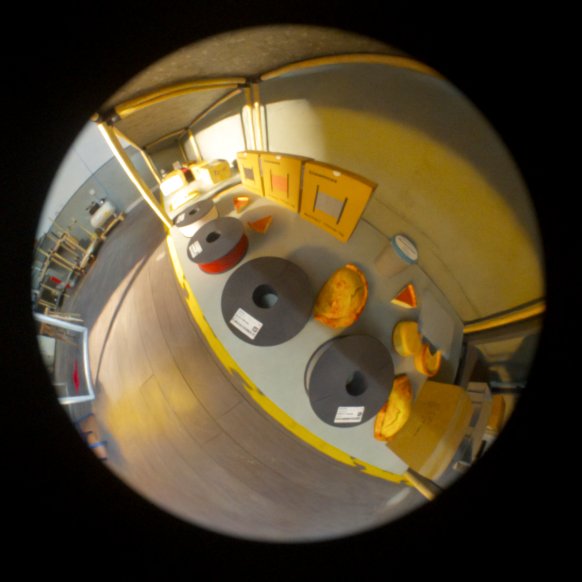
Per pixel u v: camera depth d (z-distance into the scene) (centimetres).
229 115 39.3
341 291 27.8
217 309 29.6
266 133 43.3
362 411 14.6
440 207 20.4
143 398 22.9
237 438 23.9
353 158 32.3
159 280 50.2
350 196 26.4
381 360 18.9
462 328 24.5
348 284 28.3
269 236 40.3
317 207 36.5
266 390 22.0
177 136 80.1
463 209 13.7
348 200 27.7
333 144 32.3
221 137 61.5
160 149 90.5
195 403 28.4
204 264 29.3
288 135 39.0
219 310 29.5
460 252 20.9
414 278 34.9
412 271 36.2
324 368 19.0
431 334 25.6
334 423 14.1
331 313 27.7
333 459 19.5
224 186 61.6
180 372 33.0
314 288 32.6
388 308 30.2
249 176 47.2
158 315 42.1
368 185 21.3
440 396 11.6
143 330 37.8
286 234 40.7
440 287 34.4
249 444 23.1
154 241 64.6
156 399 24.9
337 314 27.8
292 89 17.0
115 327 34.8
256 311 23.3
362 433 15.7
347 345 20.6
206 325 42.3
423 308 29.8
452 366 19.0
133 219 92.1
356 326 28.3
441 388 12.9
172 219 50.0
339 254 37.6
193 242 31.2
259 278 26.2
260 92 21.1
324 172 25.5
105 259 61.4
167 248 60.2
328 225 39.2
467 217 13.7
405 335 22.6
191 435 20.9
